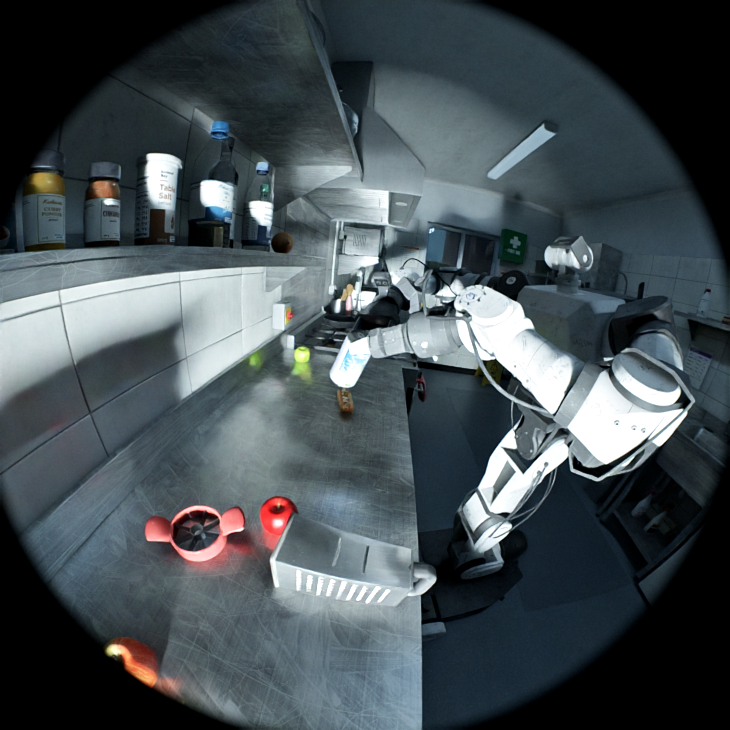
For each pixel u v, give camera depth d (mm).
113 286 332
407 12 512
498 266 3100
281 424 710
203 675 148
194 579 273
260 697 142
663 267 1210
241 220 708
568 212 2469
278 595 285
